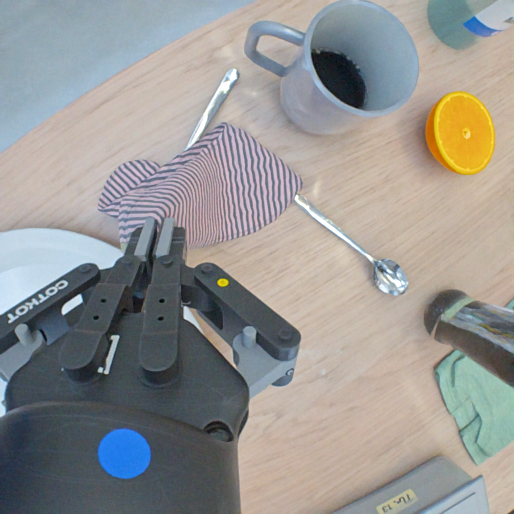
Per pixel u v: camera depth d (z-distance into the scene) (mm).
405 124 308
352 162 305
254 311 133
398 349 339
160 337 110
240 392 106
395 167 312
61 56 887
